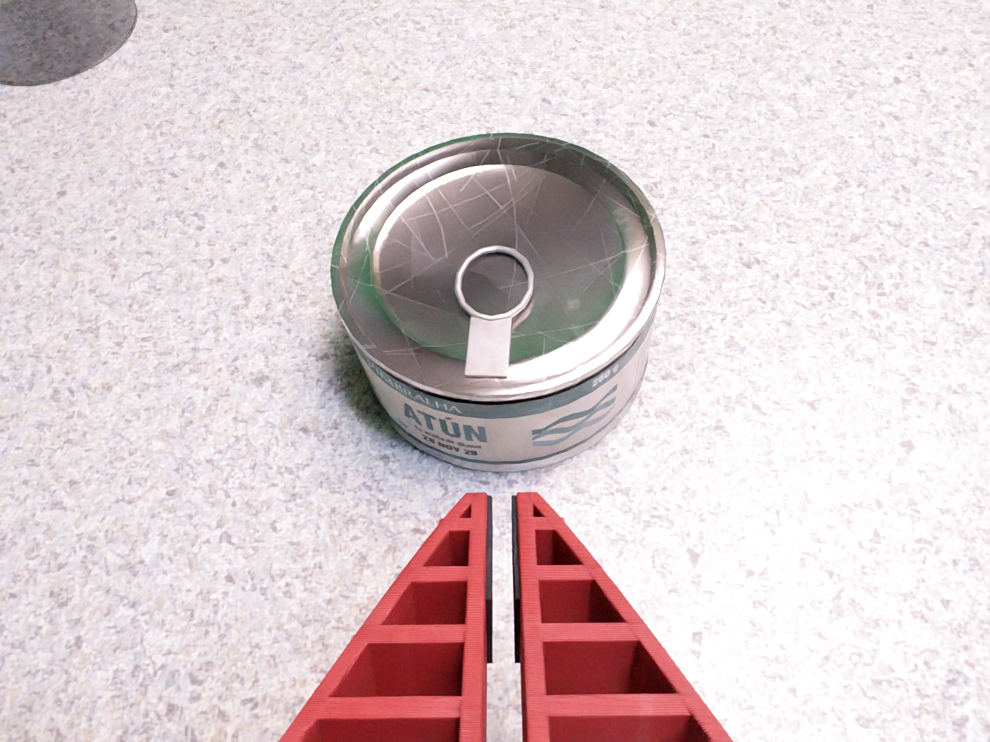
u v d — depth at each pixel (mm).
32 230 317
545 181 249
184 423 265
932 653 213
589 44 357
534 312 222
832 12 359
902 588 223
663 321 275
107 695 220
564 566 139
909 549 228
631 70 346
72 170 334
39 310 295
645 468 247
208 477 254
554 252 233
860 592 223
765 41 351
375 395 256
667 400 259
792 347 267
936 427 248
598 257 231
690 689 114
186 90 357
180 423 265
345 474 252
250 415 265
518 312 221
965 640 214
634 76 344
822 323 271
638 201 237
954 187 300
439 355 215
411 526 241
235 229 311
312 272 297
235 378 274
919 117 320
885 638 216
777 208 299
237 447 259
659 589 226
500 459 240
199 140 339
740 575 227
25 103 360
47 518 250
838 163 310
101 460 260
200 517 247
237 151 334
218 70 364
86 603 235
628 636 124
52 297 298
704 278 284
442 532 148
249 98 352
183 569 238
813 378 260
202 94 355
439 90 347
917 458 243
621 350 210
